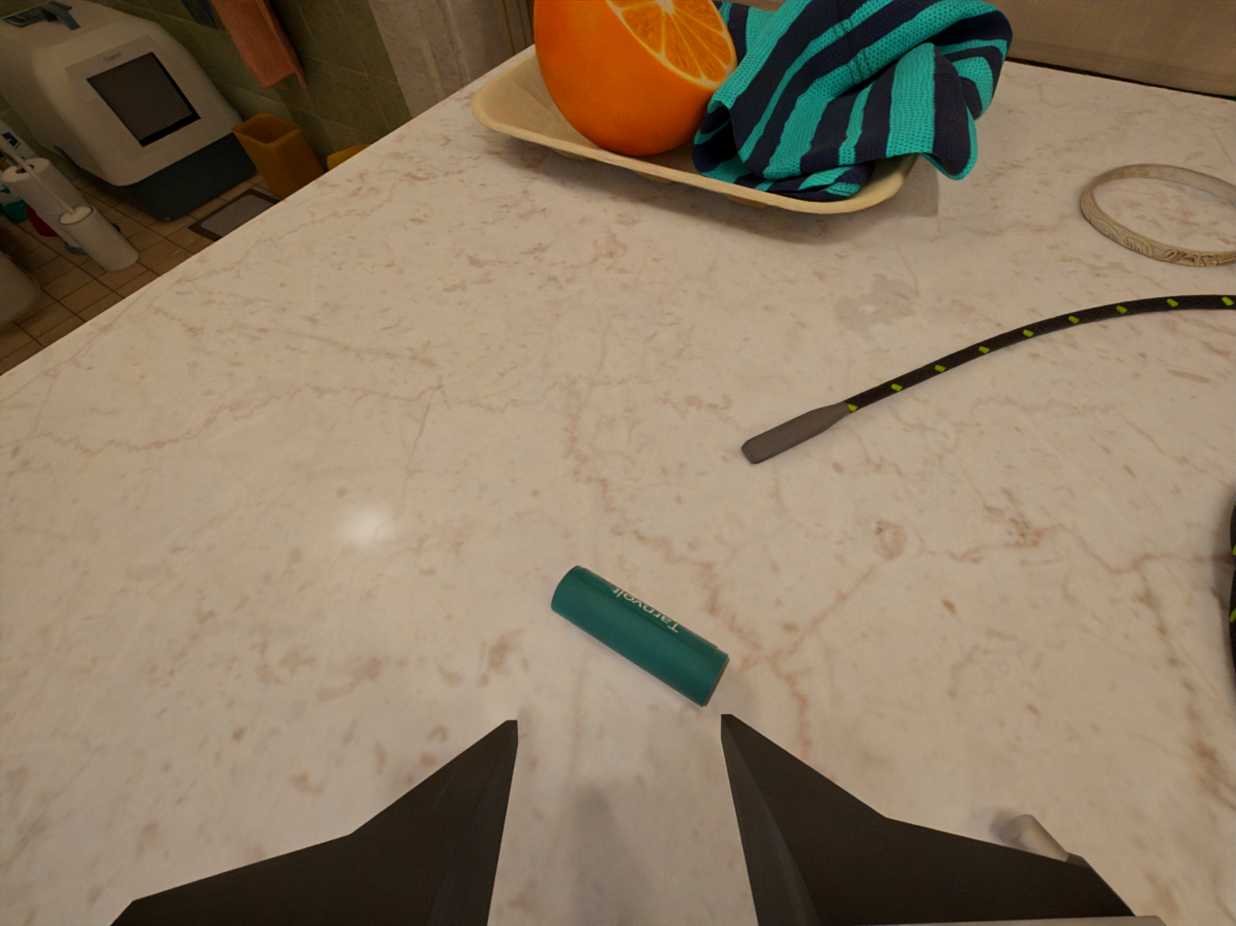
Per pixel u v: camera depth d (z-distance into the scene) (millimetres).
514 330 223
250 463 194
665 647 136
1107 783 127
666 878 123
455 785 92
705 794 131
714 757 135
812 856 72
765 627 152
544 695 145
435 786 92
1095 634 146
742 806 101
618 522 172
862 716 138
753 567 162
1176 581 152
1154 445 176
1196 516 162
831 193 228
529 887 123
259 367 220
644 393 201
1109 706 136
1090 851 121
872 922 62
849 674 144
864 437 184
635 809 130
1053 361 198
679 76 228
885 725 137
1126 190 250
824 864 70
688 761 135
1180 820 123
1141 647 143
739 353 209
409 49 544
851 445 183
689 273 236
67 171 1733
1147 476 170
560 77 238
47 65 1278
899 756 133
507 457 189
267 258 261
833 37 273
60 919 125
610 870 124
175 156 1499
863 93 263
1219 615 146
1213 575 152
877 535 165
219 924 63
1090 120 285
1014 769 130
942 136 215
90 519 185
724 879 122
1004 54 259
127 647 159
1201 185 246
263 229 275
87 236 1384
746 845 98
